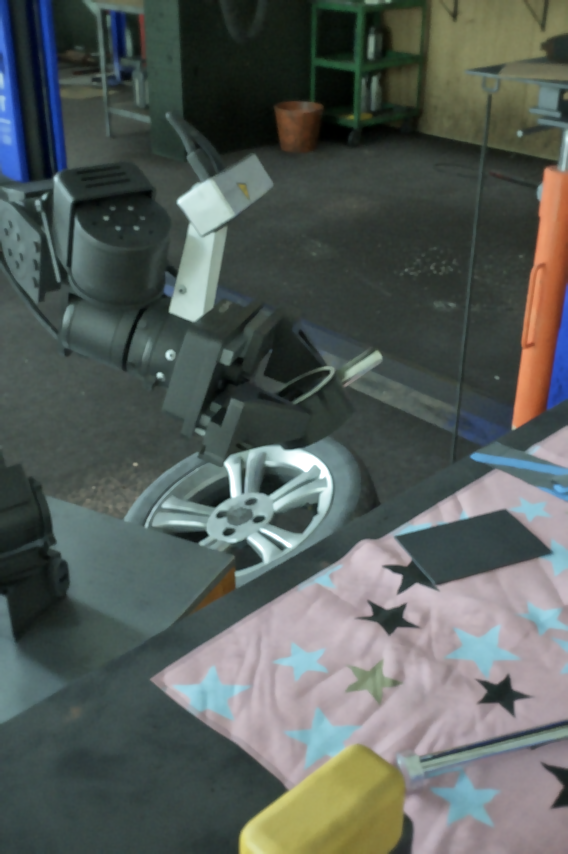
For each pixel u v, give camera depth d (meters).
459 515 0.983
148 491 2.269
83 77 8.593
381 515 0.984
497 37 6.027
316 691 0.765
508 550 0.925
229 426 0.566
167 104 5.856
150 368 0.611
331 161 5.966
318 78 6.448
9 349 3.495
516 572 0.901
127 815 0.663
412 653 0.794
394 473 2.765
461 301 3.933
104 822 0.658
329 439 2.221
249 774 0.695
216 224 0.543
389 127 6.840
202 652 0.804
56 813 0.664
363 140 6.477
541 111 1.712
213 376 0.582
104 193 0.574
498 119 6.214
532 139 6.084
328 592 0.873
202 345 0.582
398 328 3.686
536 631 0.824
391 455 2.853
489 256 4.423
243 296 3.934
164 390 3.216
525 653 0.805
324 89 6.522
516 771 0.697
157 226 0.577
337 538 0.949
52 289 0.651
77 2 9.113
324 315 3.794
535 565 0.911
